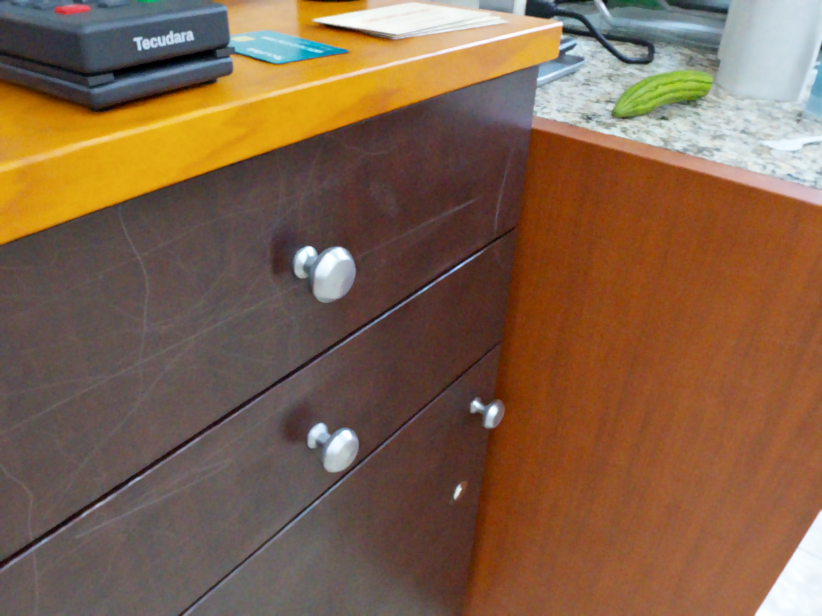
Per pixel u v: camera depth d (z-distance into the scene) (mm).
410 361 547
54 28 255
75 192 247
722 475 664
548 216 664
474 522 867
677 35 1058
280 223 362
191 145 282
